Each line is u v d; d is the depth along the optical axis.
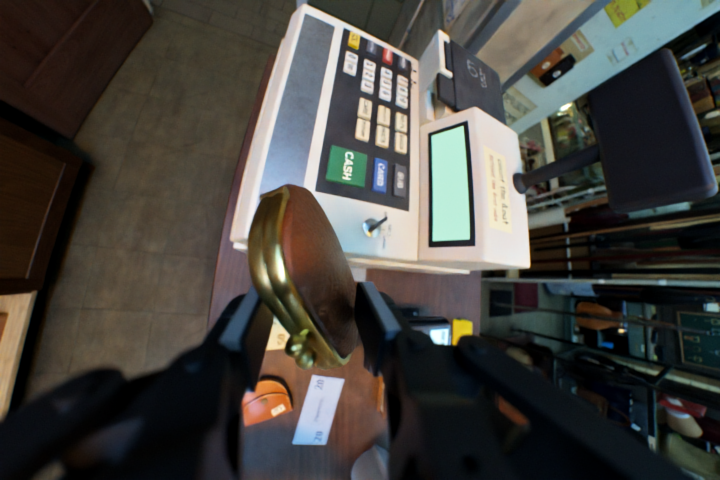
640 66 0.140
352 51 0.268
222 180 1.100
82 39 0.742
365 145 0.256
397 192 0.259
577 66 0.817
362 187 0.243
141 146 0.951
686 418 0.682
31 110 0.662
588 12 0.325
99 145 0.876
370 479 0.302
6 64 0.572
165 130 1.003
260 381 0.296
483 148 0.238
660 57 0.129
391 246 0.253
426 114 0.283
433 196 0.264
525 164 1.713
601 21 0.641
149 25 0.998
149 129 0.972
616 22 0.633
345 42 0.266
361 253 0.238
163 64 1.023
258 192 0.201
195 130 1.065
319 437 0.328
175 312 0.941
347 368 0.366
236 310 0.063
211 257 1.039
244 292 0.318
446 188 0.254
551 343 2.212
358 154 0.245
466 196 0.236
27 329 0.660
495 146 0.250
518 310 1.985
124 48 0.919
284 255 0.061
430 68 0.282
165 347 0.903
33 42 0.615
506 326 1.888
